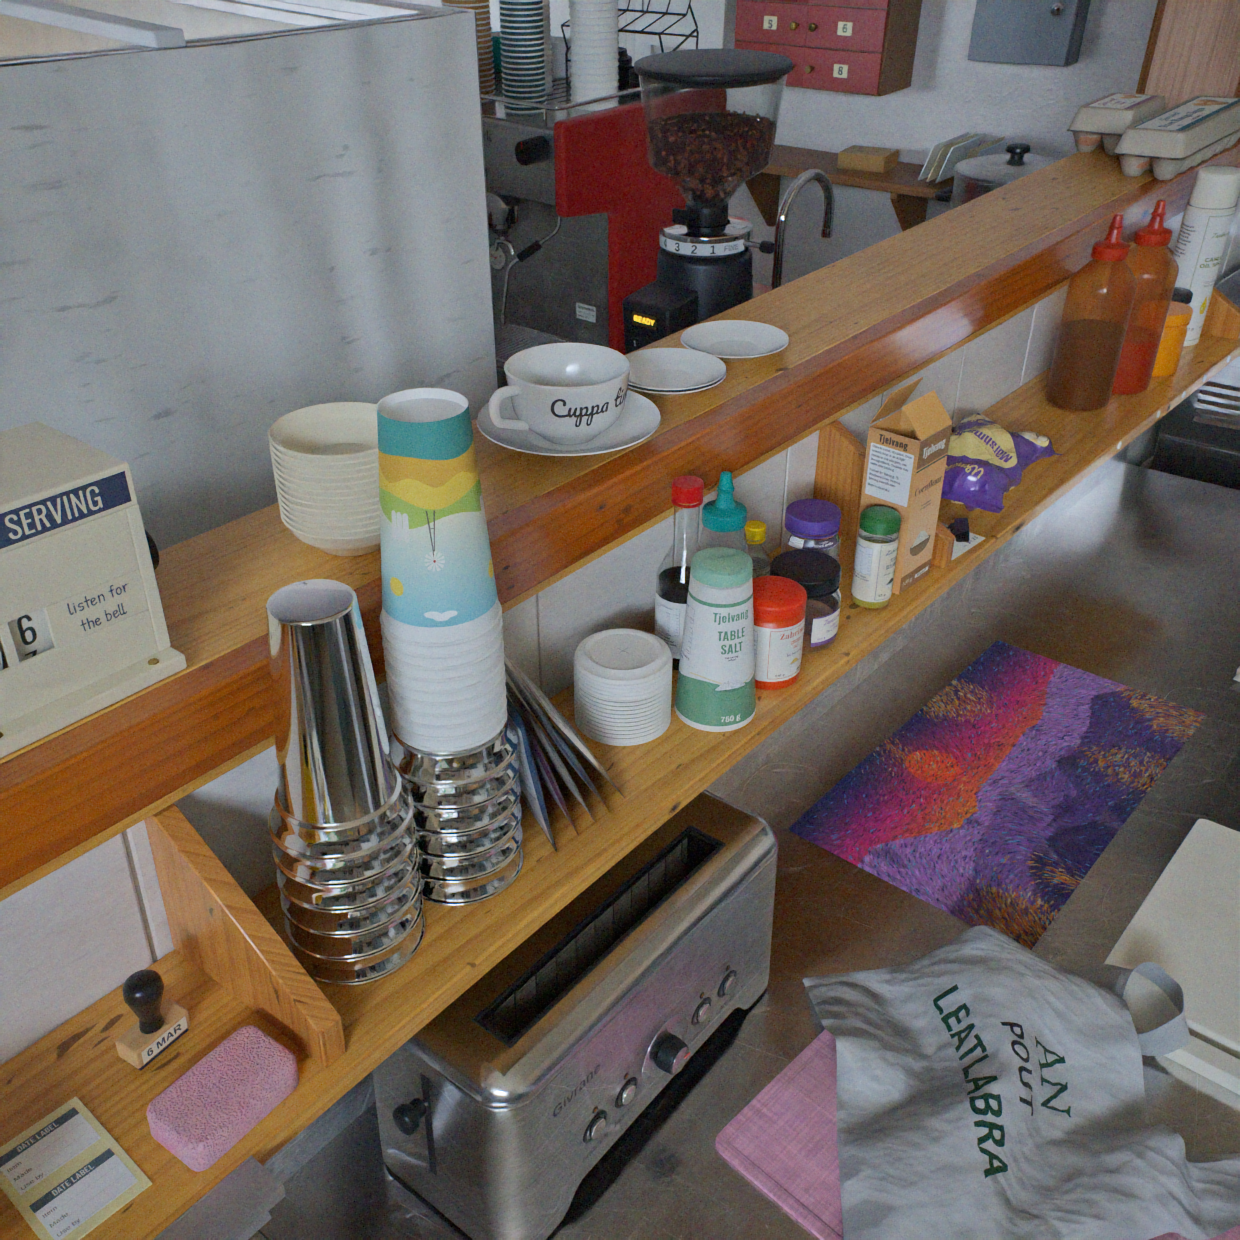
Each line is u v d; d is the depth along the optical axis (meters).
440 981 0.966
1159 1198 1.096
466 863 1.017
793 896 1.425
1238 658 1.826
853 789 1.580
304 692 0.848
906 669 1.806
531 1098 0.990
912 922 1.392
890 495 1.400
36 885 0.887
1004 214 1.955
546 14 2.451
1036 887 1.438
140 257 1.441
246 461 1.638
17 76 1.287
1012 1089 1.149
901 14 4.047
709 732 1.227
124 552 0.876
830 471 1.540
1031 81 3.999
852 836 1.507
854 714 1.715
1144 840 1.506
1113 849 1.492
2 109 1.286
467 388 1.888
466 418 0.858
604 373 1.285
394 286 1.720
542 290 2.611
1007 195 2.047
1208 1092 1.220
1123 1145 1.131
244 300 1.555
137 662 0.914
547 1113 1.015
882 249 1.819
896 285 1.681
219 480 1.616
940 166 4.062
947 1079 1.188
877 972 1.324
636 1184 1.133
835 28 4.113
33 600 0.838
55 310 1.385
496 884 1.041
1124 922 1.396
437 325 1.807
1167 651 1.842
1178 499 2.246
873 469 1.402
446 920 1.019
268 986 0.908
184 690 0.905
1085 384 1.856
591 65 2.334
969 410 1.859
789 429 1.419
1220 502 2.233
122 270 1.428
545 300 2.617
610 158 2.329
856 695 1.753
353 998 0.954
